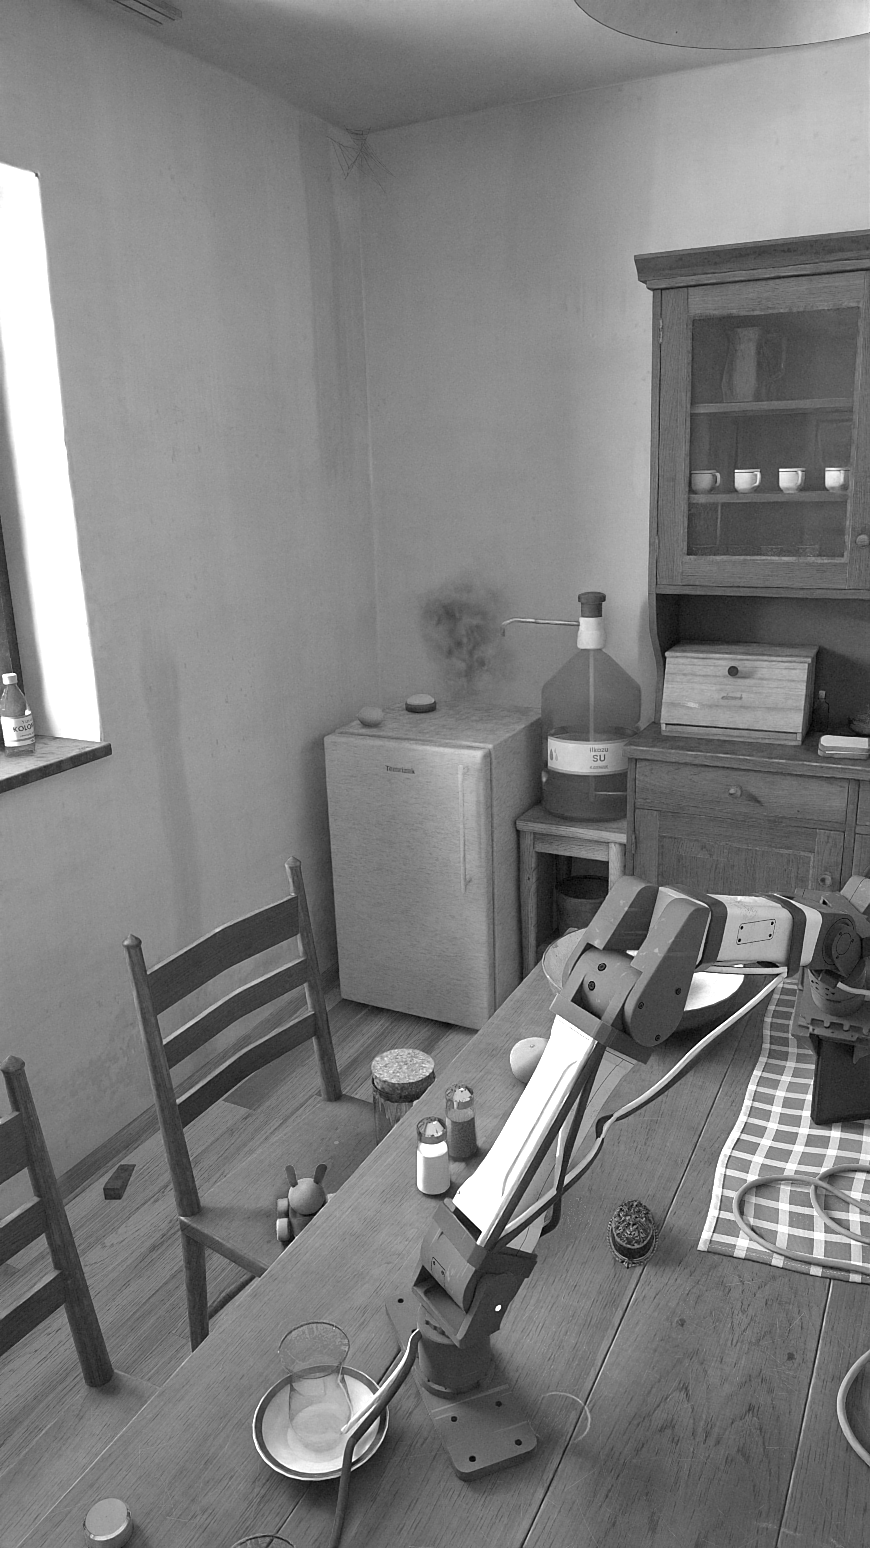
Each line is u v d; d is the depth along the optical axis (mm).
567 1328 921
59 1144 2204
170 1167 1499
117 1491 774
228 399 2457
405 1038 2841
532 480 2843
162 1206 2196
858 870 2306
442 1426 814
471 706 3040
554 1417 830
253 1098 2583
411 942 2812
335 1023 2933
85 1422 1169
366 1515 752
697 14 775
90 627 2142
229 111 2346
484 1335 822
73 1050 2217
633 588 2794
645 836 2527
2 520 2169
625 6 749
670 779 2458
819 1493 751
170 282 2239
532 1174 808
